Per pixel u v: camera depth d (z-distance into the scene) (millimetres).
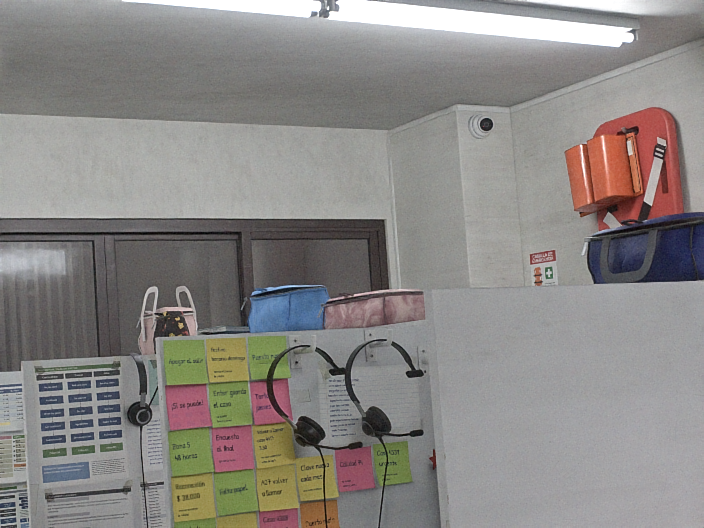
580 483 1542
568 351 1556
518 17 4204
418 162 5937
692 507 1628
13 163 5236
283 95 5278
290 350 2256
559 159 5528
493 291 1509
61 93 4965
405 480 2390
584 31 4342
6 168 5219
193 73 4806
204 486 2197
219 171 5699
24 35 4145
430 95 5473
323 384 2335
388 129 6154
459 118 5671
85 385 2975
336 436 2336
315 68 4865
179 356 2202
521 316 1526
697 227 2080
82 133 5399
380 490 2370
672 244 2094
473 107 5702
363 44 4566
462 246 5644
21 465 3715
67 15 3965
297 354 2305
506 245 5721
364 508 2349
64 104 5153
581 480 1543
